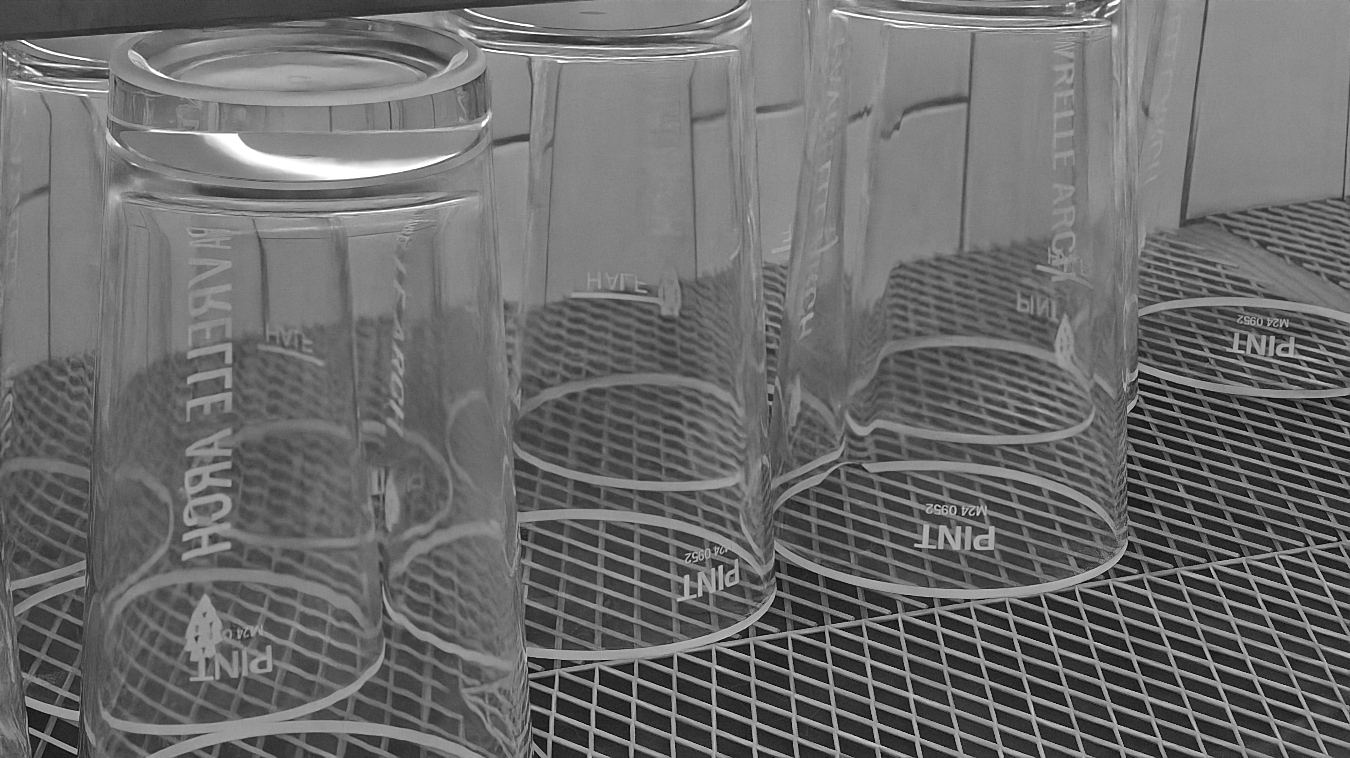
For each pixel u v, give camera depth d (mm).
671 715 665
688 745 652
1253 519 788
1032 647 708
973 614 719
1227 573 750
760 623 710
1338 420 852
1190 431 841
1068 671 691
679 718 664
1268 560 762
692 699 672
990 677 692
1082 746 655
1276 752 660
